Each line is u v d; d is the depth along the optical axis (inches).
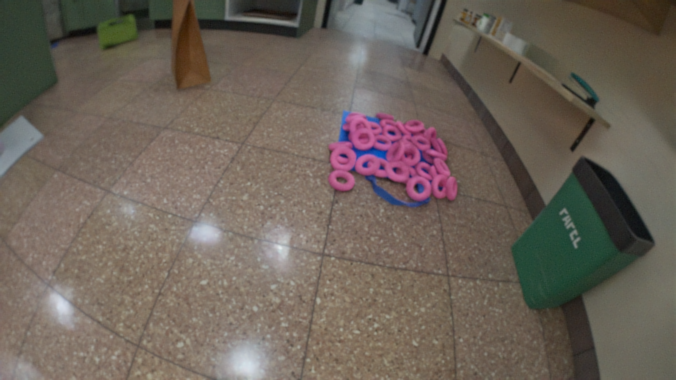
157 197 22.14
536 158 33.34
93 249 16.24
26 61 22.60
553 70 29.86
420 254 24.14
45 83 30.61
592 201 15.50
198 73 38.76
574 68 25.13
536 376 15.66
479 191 33.33
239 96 38.24
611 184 18.17
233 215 22.99
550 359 16.88
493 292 22.18
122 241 17.87
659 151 12.09
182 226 20.79
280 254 21.33
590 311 17.42
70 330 10.79
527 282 22.11
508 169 39.88
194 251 19.49
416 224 26.80
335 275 21.01
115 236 17.92
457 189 32.52
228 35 62.63
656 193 12.29
